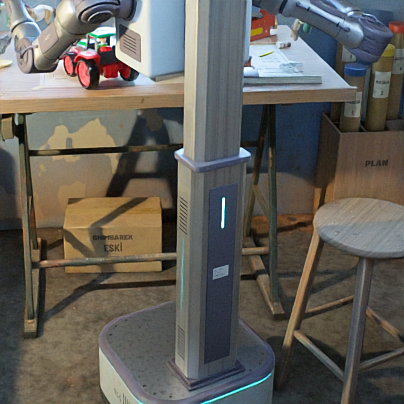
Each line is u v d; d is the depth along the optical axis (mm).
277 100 2343
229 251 1970
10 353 2602
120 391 2162
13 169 3263
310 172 3472
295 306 2325
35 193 3320
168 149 2918
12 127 2492
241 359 2192
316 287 2994
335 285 3009
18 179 3284
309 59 2677
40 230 3367
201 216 1889
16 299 2890
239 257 1999
